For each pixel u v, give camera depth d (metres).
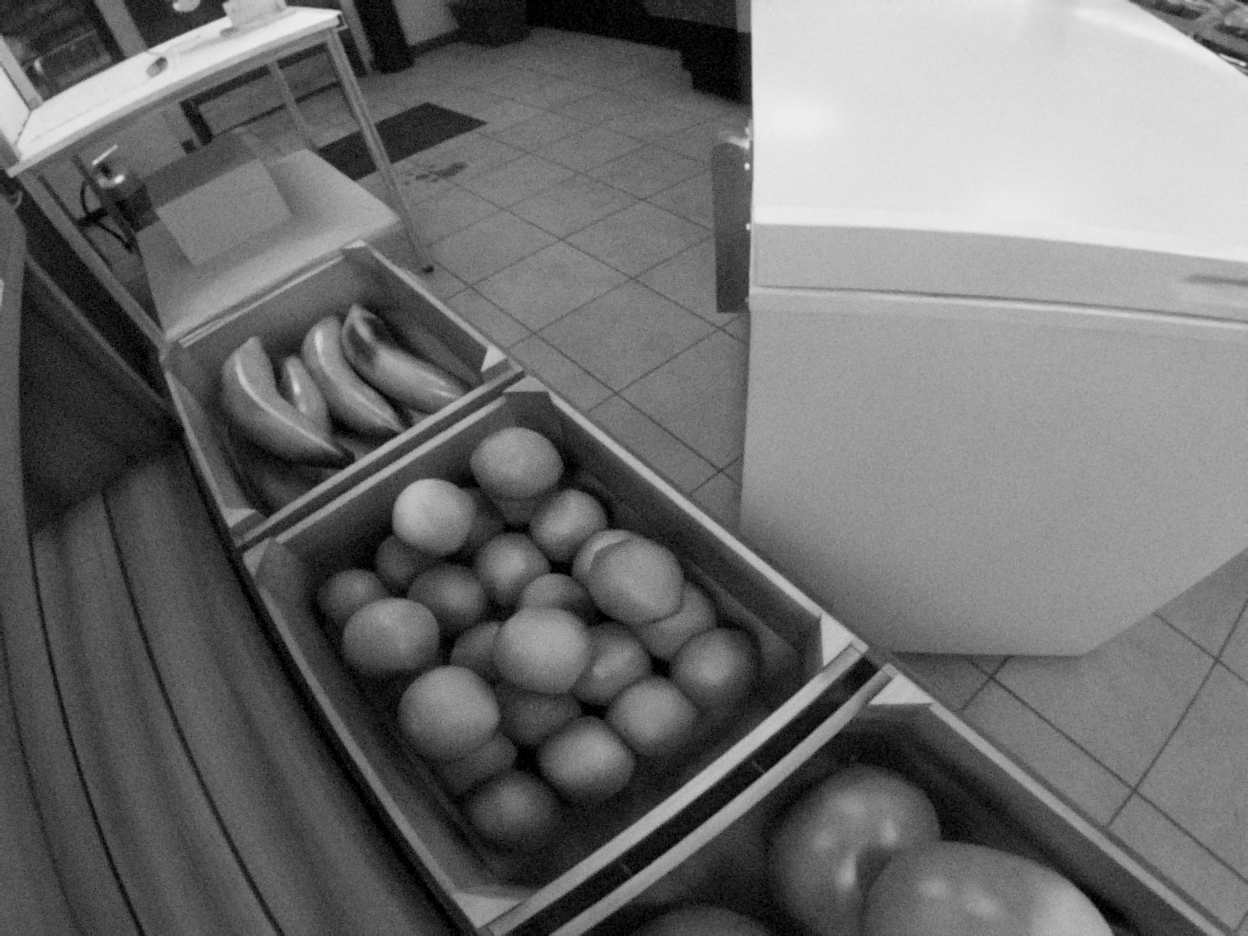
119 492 0.553
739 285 0.587
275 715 0.396
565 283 1.715
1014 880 0.180
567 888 0.246
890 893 0.199
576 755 0.313
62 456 0.514
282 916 0.306
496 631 0.370
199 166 1.660
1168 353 0.374
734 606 0.405
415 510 0.370
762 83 0.507
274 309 0.585
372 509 0.423
